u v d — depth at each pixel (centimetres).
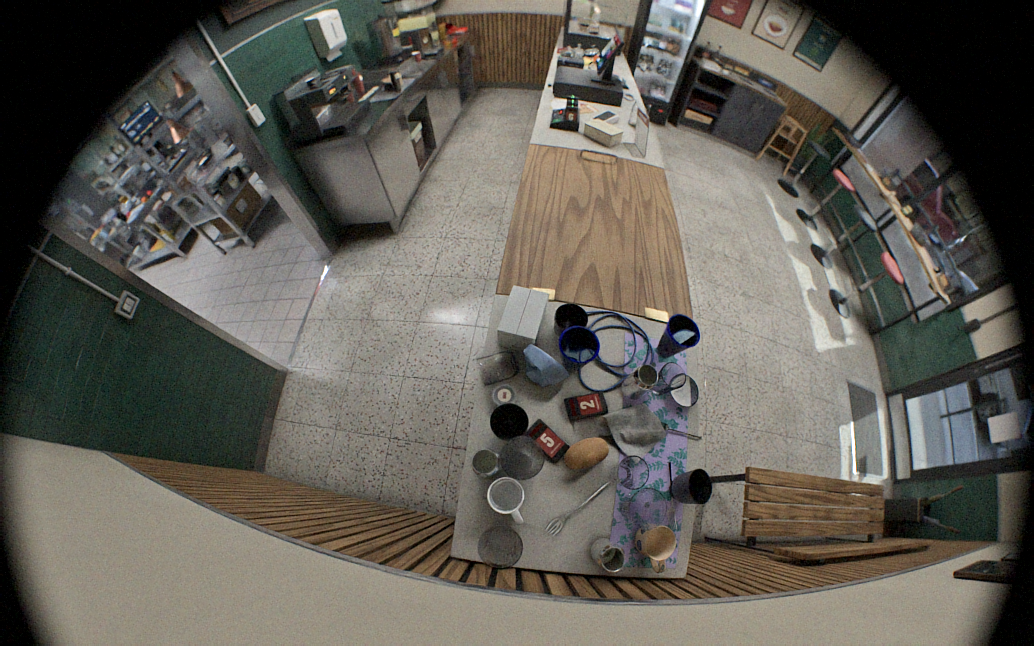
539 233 89.7
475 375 180.4
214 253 212.5
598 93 106.8
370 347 184.7
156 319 77.6
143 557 23.0
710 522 163.4
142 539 26.9
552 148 100.8
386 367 181.9
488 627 39.2
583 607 51.3
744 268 200.1
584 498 74.3
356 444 173.0
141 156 71.4
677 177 222.0
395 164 156.6
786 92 151.5
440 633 34.9
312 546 56.1
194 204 195.9
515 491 74.0
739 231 209.4
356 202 168.6
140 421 77.9
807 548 90.5
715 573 78.4
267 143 97.9
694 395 77.7
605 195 94.3
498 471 70.6
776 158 244.9
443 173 218.5
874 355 188.7
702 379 180.3
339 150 123.4
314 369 182.5
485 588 54.9
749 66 144.3
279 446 172.8
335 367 182.4
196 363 106.5
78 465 35.6
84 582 11.6
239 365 137.4
